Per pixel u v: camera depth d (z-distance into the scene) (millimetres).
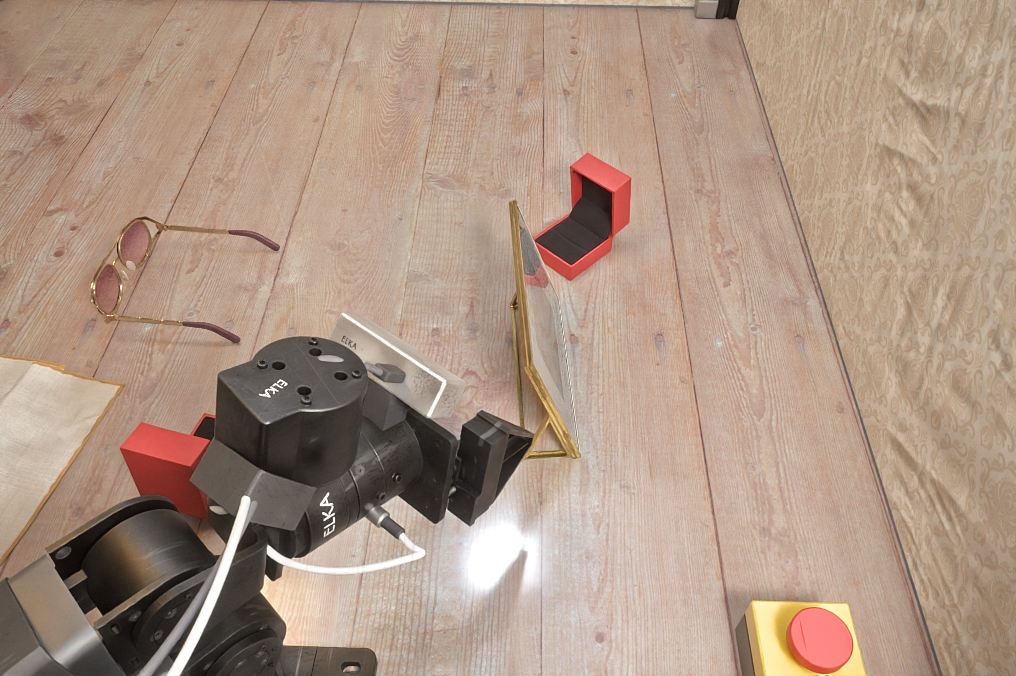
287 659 570
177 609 384
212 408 725
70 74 1087
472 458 506
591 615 603
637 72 1098
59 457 689
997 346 516
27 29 1165
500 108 1040
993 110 527
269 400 387
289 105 1041
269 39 1150
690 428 714
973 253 546
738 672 576
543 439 706
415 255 858
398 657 582
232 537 359
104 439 703
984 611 522
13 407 708
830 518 657
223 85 1071
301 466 410
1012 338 500
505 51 1132
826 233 812
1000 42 521
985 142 535
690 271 844
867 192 718
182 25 1175
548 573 624
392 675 573
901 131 656
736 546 640
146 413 721
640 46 1143
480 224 891
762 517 657
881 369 681
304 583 618
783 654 531
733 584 619
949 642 563
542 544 640
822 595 614
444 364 760
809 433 711
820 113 838
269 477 388
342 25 1177
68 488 671
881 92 695
